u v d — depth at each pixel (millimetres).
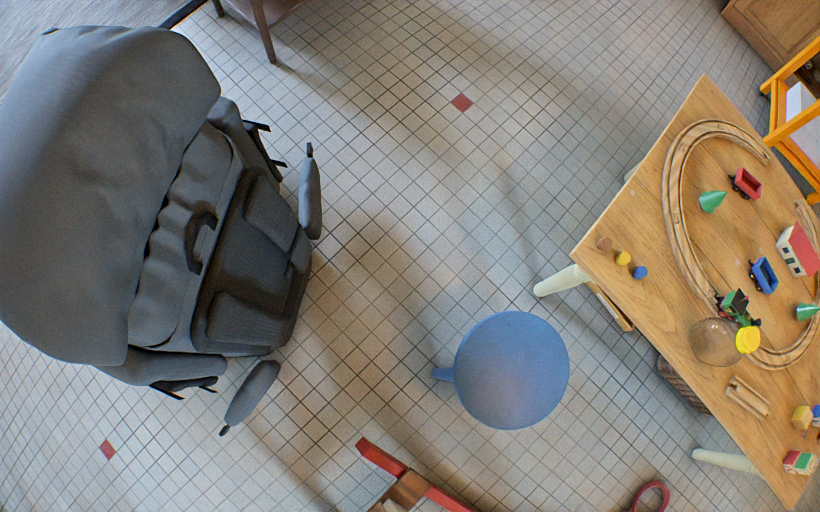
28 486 849
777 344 695
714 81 1413
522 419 814
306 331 1083
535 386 832
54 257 286
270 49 1181
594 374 1113
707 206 717
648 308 690
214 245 554
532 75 1315
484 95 1280
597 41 1382
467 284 1144
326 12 1315
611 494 1032
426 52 1301
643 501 1030
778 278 730
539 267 1170
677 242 714
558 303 1151
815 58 1417
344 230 1151
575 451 1059
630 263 706
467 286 1143
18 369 949
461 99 1270
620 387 1109
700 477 1053
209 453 981
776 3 1225
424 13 1341
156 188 390
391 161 1205
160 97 358
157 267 448
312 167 1048
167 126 381
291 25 1294
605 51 1374
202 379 715
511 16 1370
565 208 1216
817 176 1199
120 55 325
